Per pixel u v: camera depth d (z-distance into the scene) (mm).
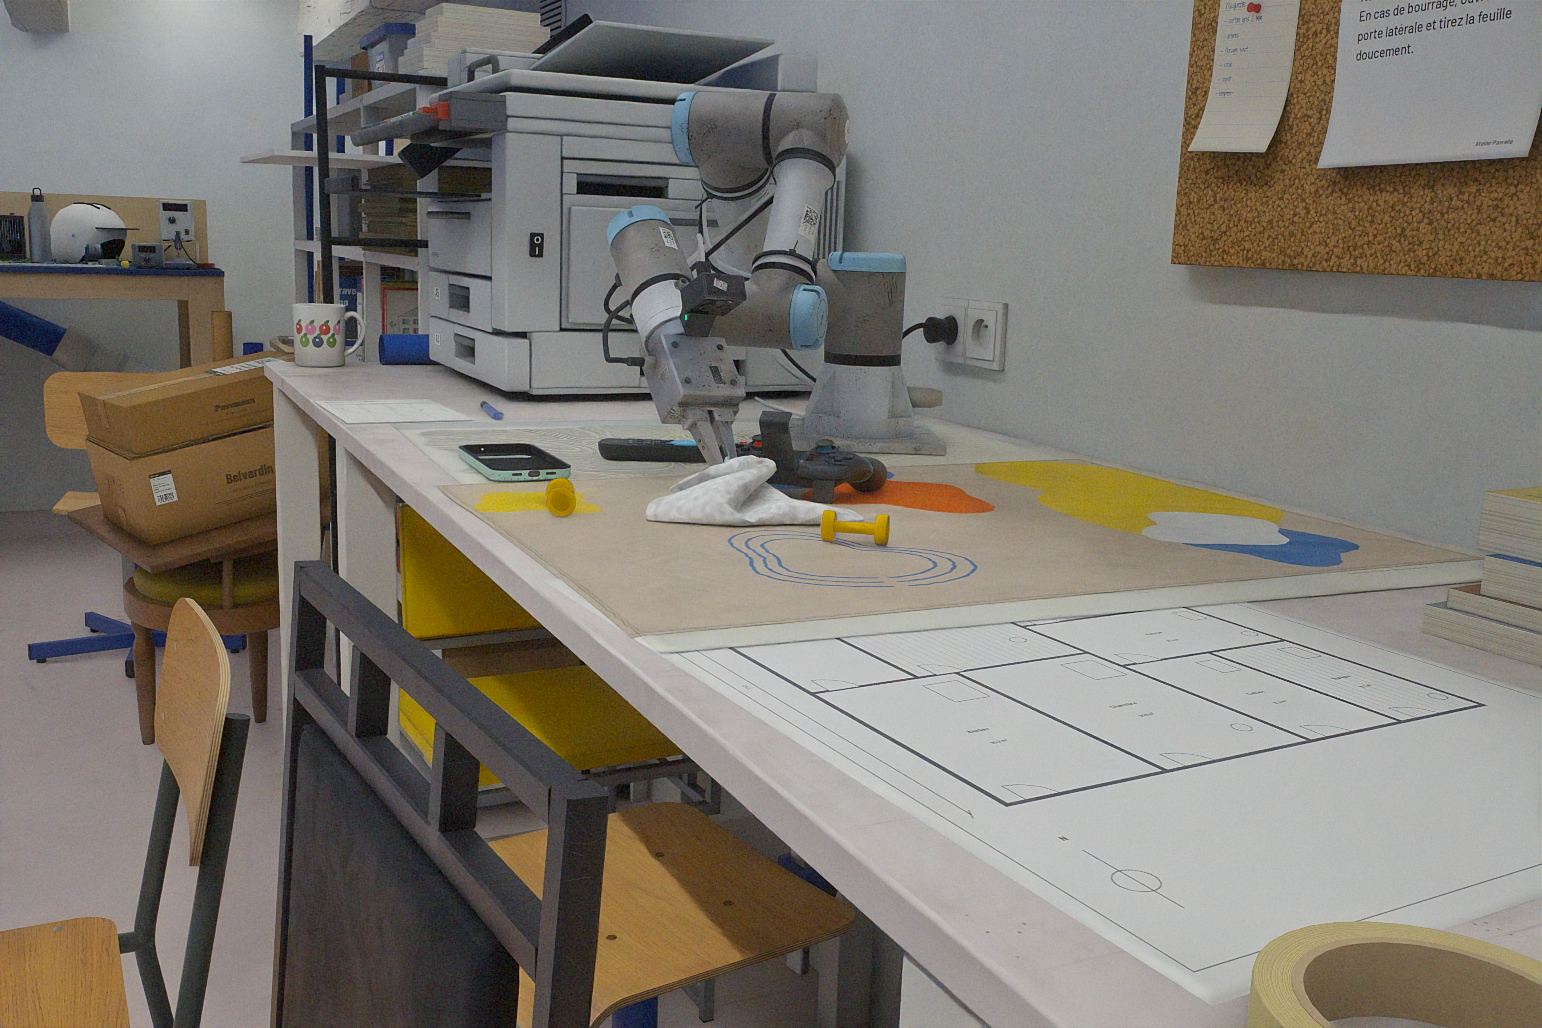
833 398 1614
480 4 3962
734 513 1135
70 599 4408
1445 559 1122
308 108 4070
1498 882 542
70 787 2974
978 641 843
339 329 2263
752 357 2029
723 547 1066
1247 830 582
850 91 2099
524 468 1303
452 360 2147
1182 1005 445
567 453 1489
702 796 2135
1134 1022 434
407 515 2238
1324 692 770
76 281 4803
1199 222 1426
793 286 1349
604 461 1446
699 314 1236
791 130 1408
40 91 5427
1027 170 1717
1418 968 438
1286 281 1356
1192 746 678
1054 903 510
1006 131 1752
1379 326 1261
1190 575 1032
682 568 993
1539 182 1092
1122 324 1573
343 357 2284
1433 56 1171
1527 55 1096
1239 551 1123
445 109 1792
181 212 5265
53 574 4701
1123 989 453
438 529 1186
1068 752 664
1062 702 736
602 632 833
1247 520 1255
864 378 1594
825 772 628
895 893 519
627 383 1954
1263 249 1351
